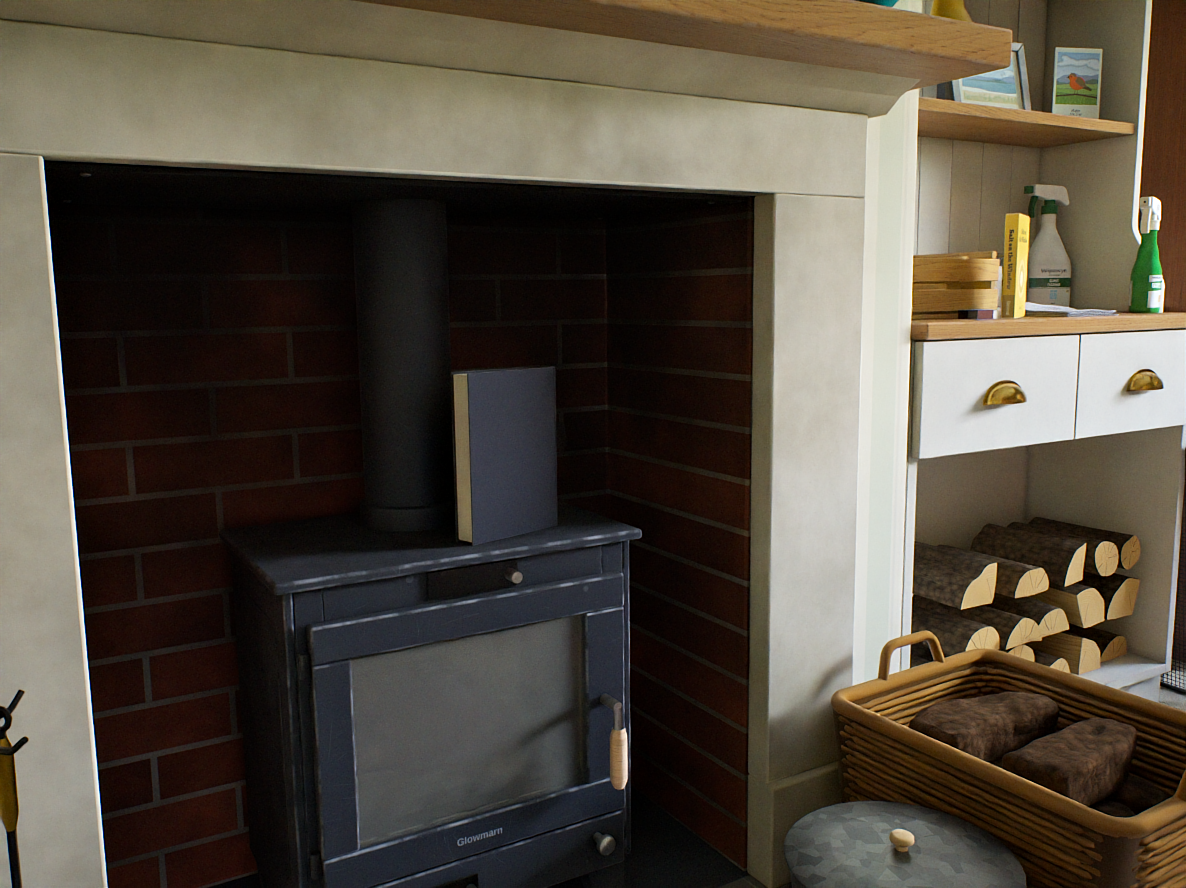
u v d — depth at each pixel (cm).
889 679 149.6
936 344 158.7
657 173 124.2
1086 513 220.1
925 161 204.8
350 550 124.3
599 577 130.6
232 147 99.0
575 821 133.0
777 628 143.4
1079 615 199.3
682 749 164.1
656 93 122.8
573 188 124.0
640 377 165.7
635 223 163.1
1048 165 221.0
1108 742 131.6
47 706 96.5
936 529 218.7
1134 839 108.6
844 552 148.4
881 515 157.8
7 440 92.2
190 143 97.0
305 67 101.6
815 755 150.4
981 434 166.7
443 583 121.1
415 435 133.3
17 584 94.0
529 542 127.2
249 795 140.1
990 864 111.2
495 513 128.0
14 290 91.1
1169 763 136.9
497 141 113.0
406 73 106.9
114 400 135.7
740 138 129.9
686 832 163.6
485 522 126.9
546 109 115.6
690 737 161.8
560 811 131.6
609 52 114.1
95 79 92.3
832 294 141.2
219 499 144.2
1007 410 169.4
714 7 105.4
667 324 157.7
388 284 130.1
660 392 161.0
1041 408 173.9
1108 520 215.8
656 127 123.3
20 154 90.2
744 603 146.8
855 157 140.3
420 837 121.6
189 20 93.9
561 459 172.1
